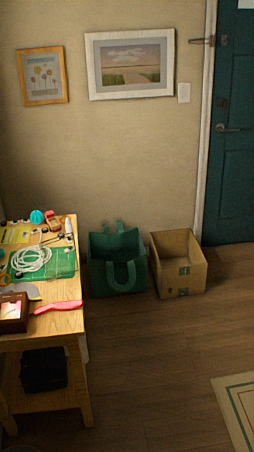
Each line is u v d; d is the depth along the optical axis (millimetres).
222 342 2166
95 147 2356
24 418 1805
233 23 2059
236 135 2446
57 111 2200
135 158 2435
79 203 2554
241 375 1965
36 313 1390
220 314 2349
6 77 2051
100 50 2037
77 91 2154
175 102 2270
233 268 2708
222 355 2089
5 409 1595
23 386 1734
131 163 2450
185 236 2729
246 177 2634
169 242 2736
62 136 2287
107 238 2578
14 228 1895
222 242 2917
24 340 1319
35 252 1723
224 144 2469
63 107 2192
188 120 2344
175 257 2829
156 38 2040
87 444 1690
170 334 2236
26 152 2308
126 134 2339
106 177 2478
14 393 1713
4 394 1708
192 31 2056
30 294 1495
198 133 2400
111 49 2042
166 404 1854
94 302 2483
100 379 1993
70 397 1694
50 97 2137
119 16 1964
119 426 1763
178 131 2375
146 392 1917
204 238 2869
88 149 2357
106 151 2381
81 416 1813
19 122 2201
